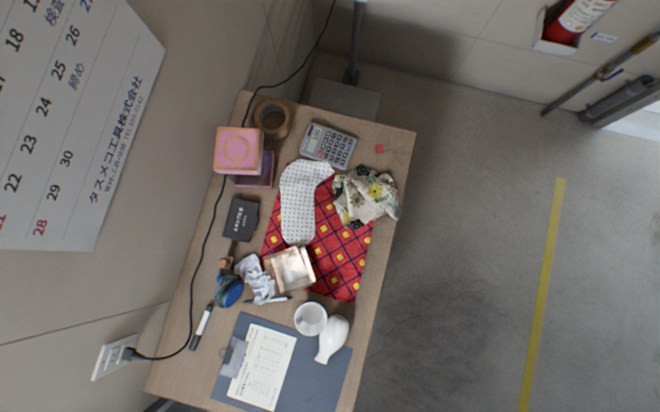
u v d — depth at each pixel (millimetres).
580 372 1771
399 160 1021
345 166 1006
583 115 1920
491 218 1895
